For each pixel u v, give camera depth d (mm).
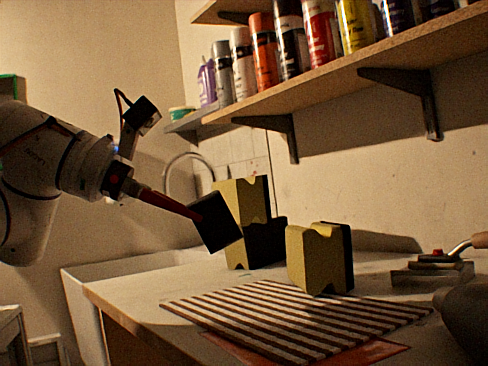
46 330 1681
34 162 676
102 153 688
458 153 912
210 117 1316
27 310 1654
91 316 1254
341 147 1216
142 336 739
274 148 1483
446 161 940
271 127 1353
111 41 1876
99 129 1835
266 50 1110
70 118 1781
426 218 1002
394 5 750
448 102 918
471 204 898
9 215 676
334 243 762
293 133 1381
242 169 1656
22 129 671
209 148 1861
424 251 1015
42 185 697
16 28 1692
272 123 1356
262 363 510
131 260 1834
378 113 1091
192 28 1894
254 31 1120
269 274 1030
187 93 2000
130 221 1872
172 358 623
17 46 1692
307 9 940
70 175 677
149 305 865
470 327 382
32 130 662
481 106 853
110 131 1856
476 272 762
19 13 1699
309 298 756
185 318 738
